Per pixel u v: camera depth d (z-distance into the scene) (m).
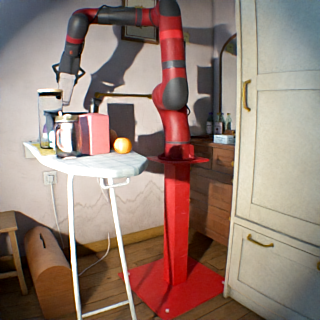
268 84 1.066
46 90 0.950
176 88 1.112
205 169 1.844
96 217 1.873
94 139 0.844
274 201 1.107
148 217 2.123
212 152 1.776
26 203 1.585
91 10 1.147
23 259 1.602
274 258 1.110
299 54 0.929
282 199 1.072
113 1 1.686
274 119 1.071
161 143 2.088
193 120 2.230
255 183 1.189
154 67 1.951
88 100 1.718
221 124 2.114
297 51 0.934
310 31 0.868
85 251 1.852
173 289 1.462
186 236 1.486
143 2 1.799
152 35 1.886
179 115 1.341
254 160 1.178
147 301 1.353
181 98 1.132
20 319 1.119
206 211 1.885
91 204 1.839
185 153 1.361
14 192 1.534
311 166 0.947
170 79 1.107
